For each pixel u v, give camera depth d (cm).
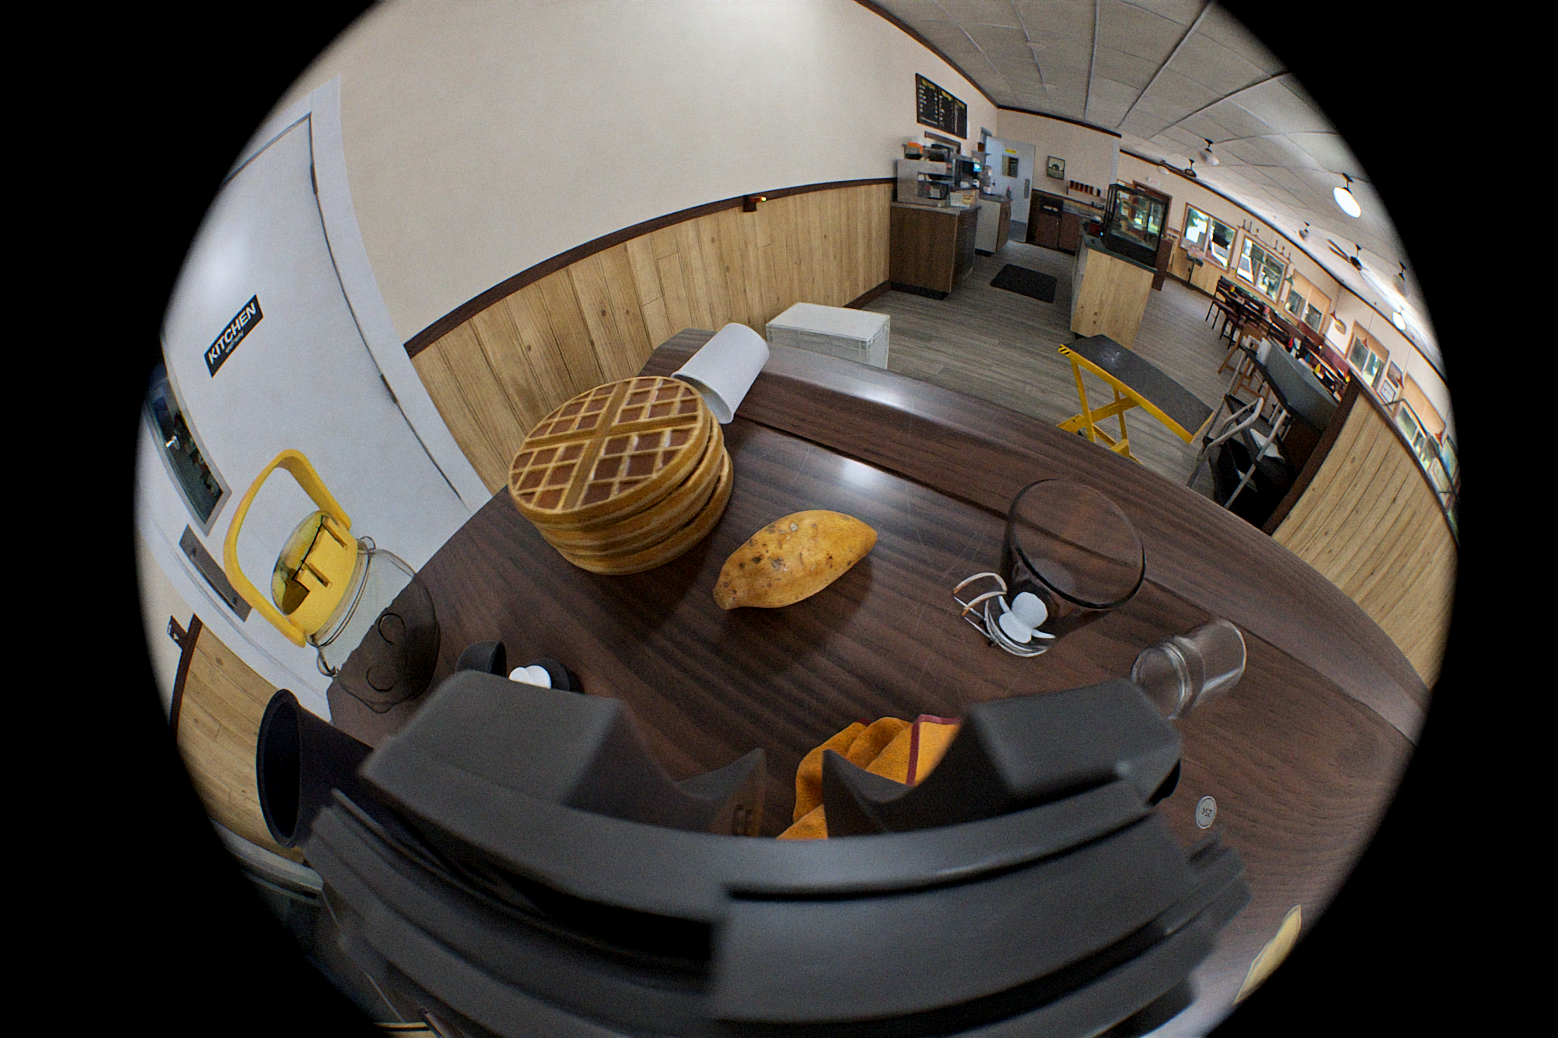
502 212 87.4
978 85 344.8
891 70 200.0
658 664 25.0
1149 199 165.1
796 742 21.3
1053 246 575.3
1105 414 143.7
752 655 25.2
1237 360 309.5
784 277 230.0
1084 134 398.4
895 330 294.8
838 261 271.3
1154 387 125.0
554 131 82.8
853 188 243.9
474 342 102.9
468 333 99.5
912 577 28.2
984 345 276.4
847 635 25.7
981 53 209.8
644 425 30.5
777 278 225.1
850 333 199.2
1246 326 212.7
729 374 36.9
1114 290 234.3
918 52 209.7
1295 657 16.0
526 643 26.0
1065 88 238.1
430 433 99.3
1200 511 25.5
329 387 61.1
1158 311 388.1
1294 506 88.1
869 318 212.3
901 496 33.4
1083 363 139.7
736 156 153.5
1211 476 173.4
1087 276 242.2
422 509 105.8
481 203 79.2
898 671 23.8
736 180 162.5
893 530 31.1
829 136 195.4
